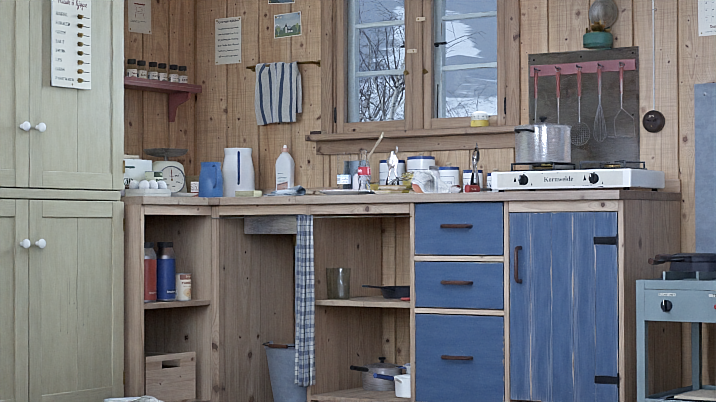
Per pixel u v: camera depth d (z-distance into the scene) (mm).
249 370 6336
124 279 5895
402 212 5690
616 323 5197
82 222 5663
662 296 5006
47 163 5518
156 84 6520
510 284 5428
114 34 5812
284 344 6385
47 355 5504
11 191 5361
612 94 5788
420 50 6278
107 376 5763
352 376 6157
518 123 6001
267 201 6004
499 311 5453
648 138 5709
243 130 6793
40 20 5489
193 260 6255
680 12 5650
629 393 5212
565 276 5308
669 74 5666
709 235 5538
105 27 5781
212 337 6193
